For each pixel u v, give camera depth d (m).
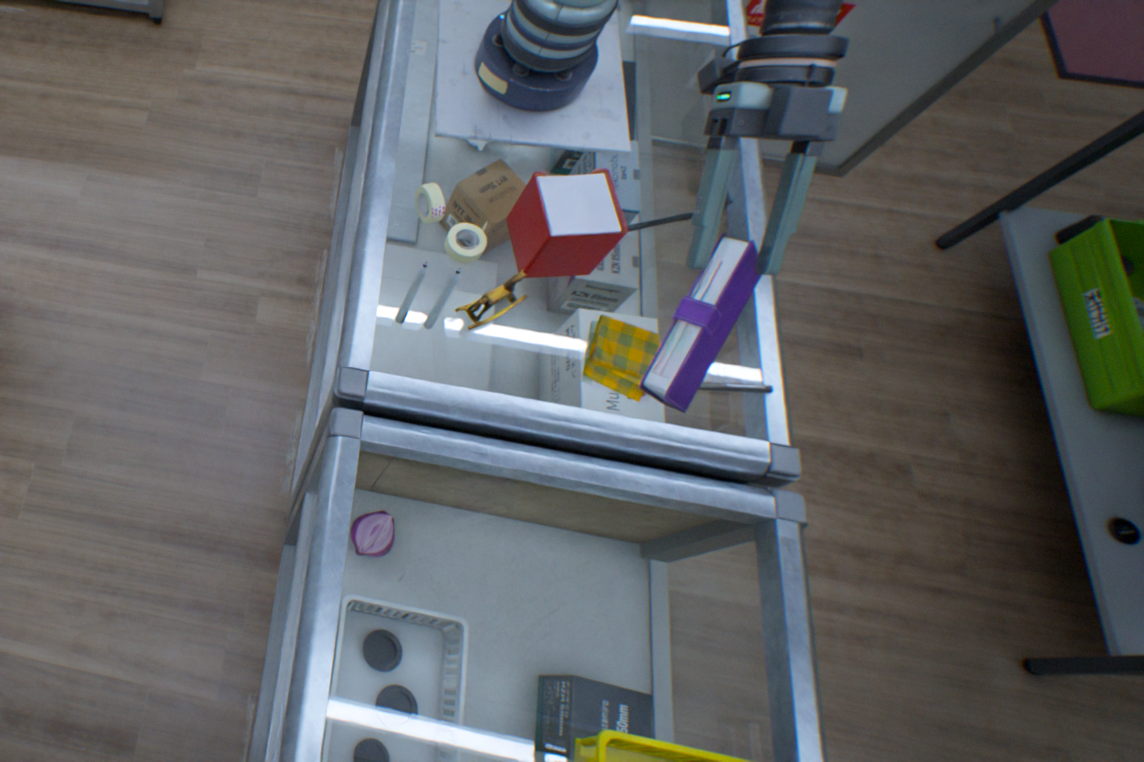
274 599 1.755
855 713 1.632
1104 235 1.721
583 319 1.180
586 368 0.971
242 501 1.849
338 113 2.323
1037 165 2.184
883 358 1.958
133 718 1.662
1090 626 1.690
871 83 1.799
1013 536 1.772
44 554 1.809
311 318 2.044
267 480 1.868
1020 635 1.686
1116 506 1.608
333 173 2.233
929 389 1.921
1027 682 1.648
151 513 1.842
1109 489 1.622
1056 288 1.816
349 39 2.443
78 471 1.889
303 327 2.034
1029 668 1.648
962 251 2.078
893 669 1.664
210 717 1.659
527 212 1.004
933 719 1.624
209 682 1.687
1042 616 1.700
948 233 2.053
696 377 0.681
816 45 0.548
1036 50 2.355
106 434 1.926
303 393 1.958
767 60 0.568
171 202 2.206
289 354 2.003
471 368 1.294
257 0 2.522
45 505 1.856
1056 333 1.770
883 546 1.770
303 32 2.460
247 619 1.739
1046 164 2.185
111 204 2.208
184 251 2.138
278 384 1.970
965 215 2.123
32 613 1.755
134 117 2.336
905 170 2.189
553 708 1.054
